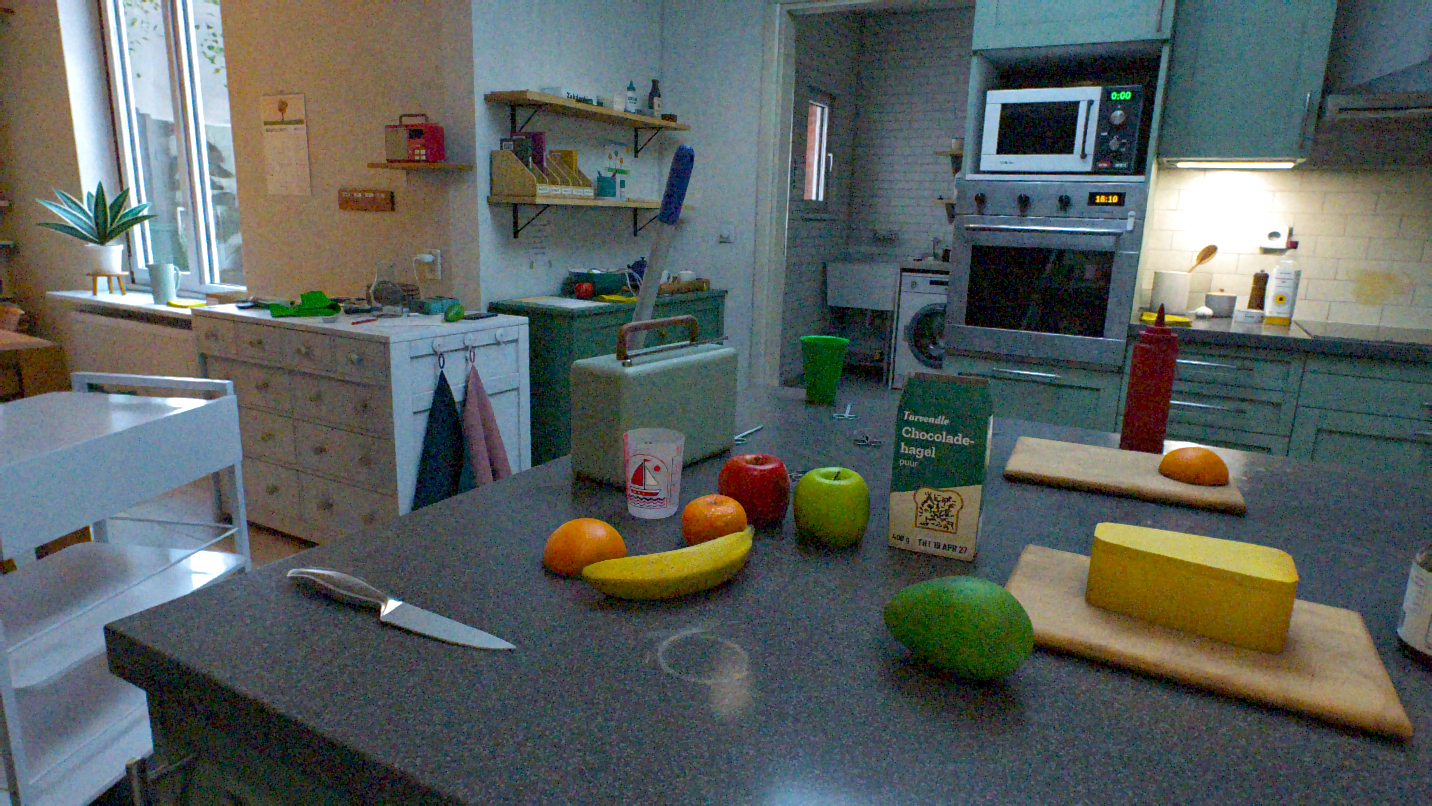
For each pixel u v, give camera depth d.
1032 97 2.769
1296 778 0.481
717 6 3.855
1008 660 0.542
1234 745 0.510
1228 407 2.633
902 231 6.379
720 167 3.994
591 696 0.538
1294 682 0.554
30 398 1.800
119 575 1.784
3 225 4.964
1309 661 0.582
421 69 3.146
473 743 0.487
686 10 3.934
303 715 0.508
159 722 0.633
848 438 1.186
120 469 1.528
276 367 2.842
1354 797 0.467
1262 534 0.866
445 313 2.822
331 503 2.829
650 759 0.479
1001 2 2.740
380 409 2.620
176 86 4.187
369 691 0.536
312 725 0.499
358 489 2.745
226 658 0.568
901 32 6.121
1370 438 2.470
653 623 0.636
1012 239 2.825
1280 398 2.555
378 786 0.474
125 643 0.594
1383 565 0.796
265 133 3.644
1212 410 2.656
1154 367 1.114
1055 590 0.680
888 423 1.280
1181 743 0.510
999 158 2.853
